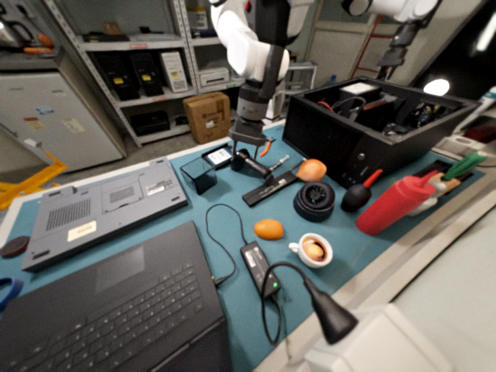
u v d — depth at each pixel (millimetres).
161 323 301
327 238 428
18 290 359
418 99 610
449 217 449
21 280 373
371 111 631
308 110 557
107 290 336
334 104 694
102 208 457
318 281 364
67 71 1456
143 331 295
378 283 315
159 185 513
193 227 423
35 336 299
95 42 1470
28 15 1495
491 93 807
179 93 1950
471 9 898
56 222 431
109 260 373
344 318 164
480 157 385
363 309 184
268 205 497
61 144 1596
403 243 425
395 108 660
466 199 518
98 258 400
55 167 1133
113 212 448
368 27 2169
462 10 916
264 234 416
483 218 388
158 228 448
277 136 758
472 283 205
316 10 2609
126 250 387
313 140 582
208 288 334
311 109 541
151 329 297
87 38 1438
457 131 763
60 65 1377
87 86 1787
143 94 1905
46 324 308
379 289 290
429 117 587
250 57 355
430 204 429
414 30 841
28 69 1364
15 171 1678
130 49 1548
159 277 348
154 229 446
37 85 1321
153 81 1777
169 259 372
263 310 233
